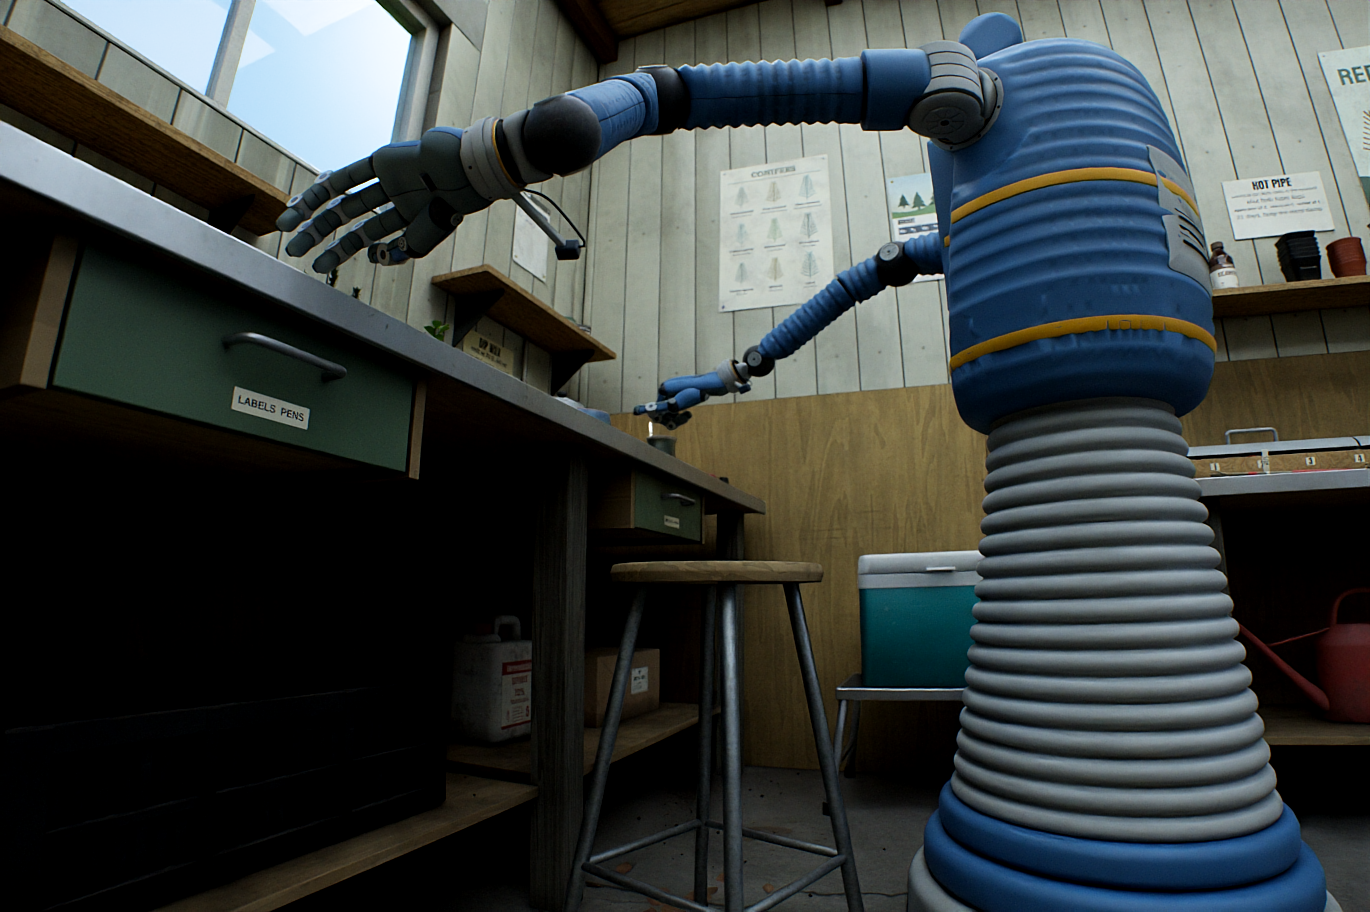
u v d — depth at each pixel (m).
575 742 1.176
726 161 2.644
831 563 2.214
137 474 0.906
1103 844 0.749
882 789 1.844
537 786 1.141
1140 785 0.760
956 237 1.033
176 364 0.541
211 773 0.662
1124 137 0.911
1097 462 0.896
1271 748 1.658
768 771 2.091
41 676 0.684
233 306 0.596
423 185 0.737
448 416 1.064
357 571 1.428
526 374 2.338
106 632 1.025
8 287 0.466
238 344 0.585
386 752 0.910
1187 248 0.901
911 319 2.268
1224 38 2.038
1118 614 0.827
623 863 1.313
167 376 0.533
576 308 2.693
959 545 2.081
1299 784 1.585
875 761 2.042
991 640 0.961
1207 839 0.720
